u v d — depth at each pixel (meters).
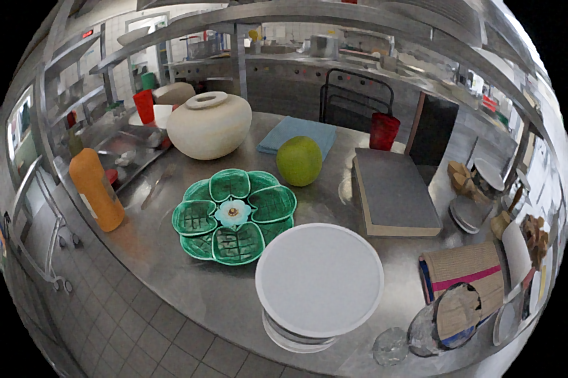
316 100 1.755
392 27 0.270
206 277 0.297
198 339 0.884
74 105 0.713
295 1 0.305
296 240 0.190
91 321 0.741
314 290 0.154
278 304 0.146
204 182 0.433
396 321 0.232
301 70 1.622
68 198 1.656
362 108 1.628
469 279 0.237
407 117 1.488
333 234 0.194
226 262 0.298
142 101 0.670
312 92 1.721
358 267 0.167
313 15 0.318
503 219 0.287
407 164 0.454
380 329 0.227
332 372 0.187
